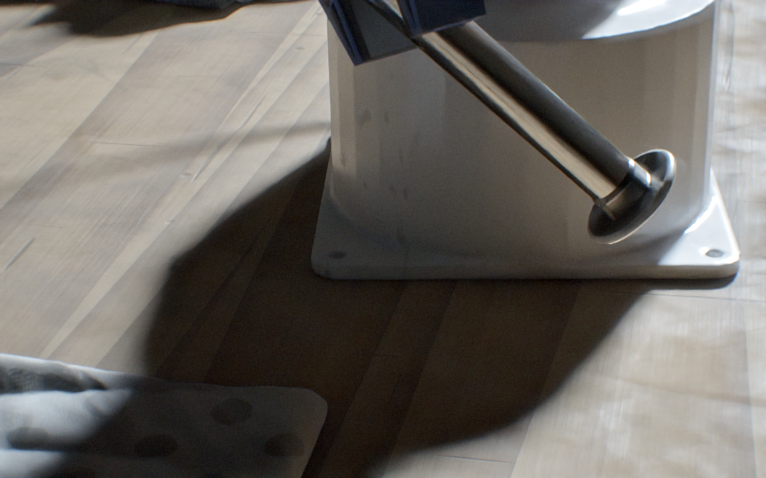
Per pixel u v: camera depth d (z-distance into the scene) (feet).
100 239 1.827
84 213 1.889
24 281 1.740
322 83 2.249
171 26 2.480
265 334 1.625
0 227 1.861
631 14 1.676
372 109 1.717
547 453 1.426
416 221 1.727
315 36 2.425
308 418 1.443
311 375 1.553
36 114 2.169
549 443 1.440
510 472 1.401
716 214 1.805
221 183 1.956
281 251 1.790
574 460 1.415
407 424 1.472
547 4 1.665
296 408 1.450
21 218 1.881
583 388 1.521
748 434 1.446
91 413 1.467
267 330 1.633
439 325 1.634
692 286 1.695
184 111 2.167
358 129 1.747
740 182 1.924
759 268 1.728
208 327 1.641
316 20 2.490
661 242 1.745
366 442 1.448
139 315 1.667
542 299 1.677
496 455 1.425
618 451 1.426
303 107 2.171
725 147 2.018
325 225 1.803
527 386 1.526
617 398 1.504
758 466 1.402
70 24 2.498
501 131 1.652
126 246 1.810
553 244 1.700
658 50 1.655
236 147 2.054
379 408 1.497
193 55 2.362
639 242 1.731
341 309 1.668
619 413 1.481
